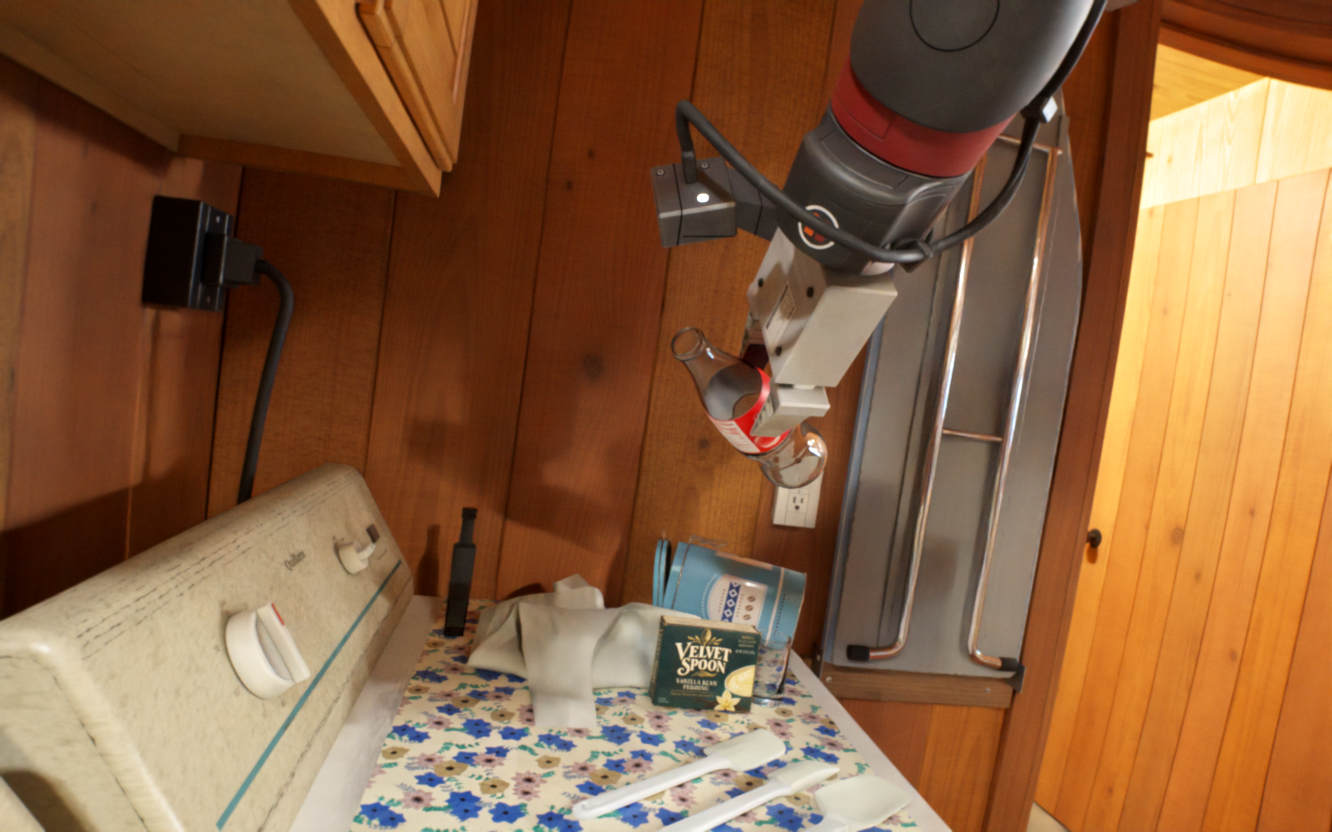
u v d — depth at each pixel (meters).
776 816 0.644
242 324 1.085
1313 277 1.853
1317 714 1.717
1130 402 2.439
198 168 0.926
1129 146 1.277
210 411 1.072
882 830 0.642
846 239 0.372
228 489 1.101
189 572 0.540
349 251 1.101
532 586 1.188
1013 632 1.275
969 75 0.331
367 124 0.730
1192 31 1.350
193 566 0.550
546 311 1.155
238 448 1.098
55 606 0.418
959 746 1.343
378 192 1.100
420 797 0.597
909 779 1.332
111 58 0.605
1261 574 1.905
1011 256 1.214
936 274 1.192
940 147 0.364
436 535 1.157
